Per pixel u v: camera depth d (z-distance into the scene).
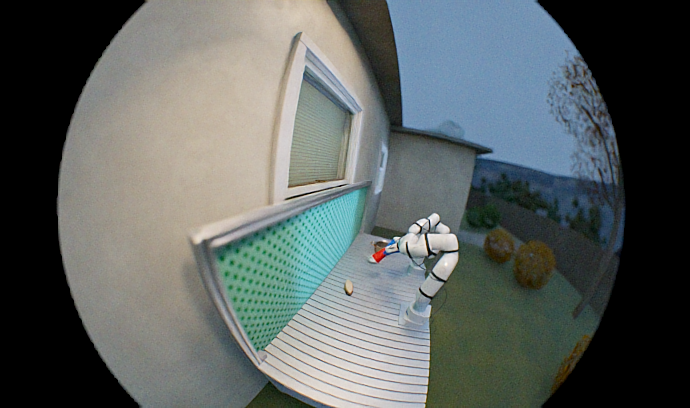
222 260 0.311
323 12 0.420
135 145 0.119
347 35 0.704
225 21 0.147
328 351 0.544
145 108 0.110
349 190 1.052
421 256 0.698
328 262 1.074
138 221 0.154
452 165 3.375
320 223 0.820
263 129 0.464
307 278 0.802
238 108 0.348
